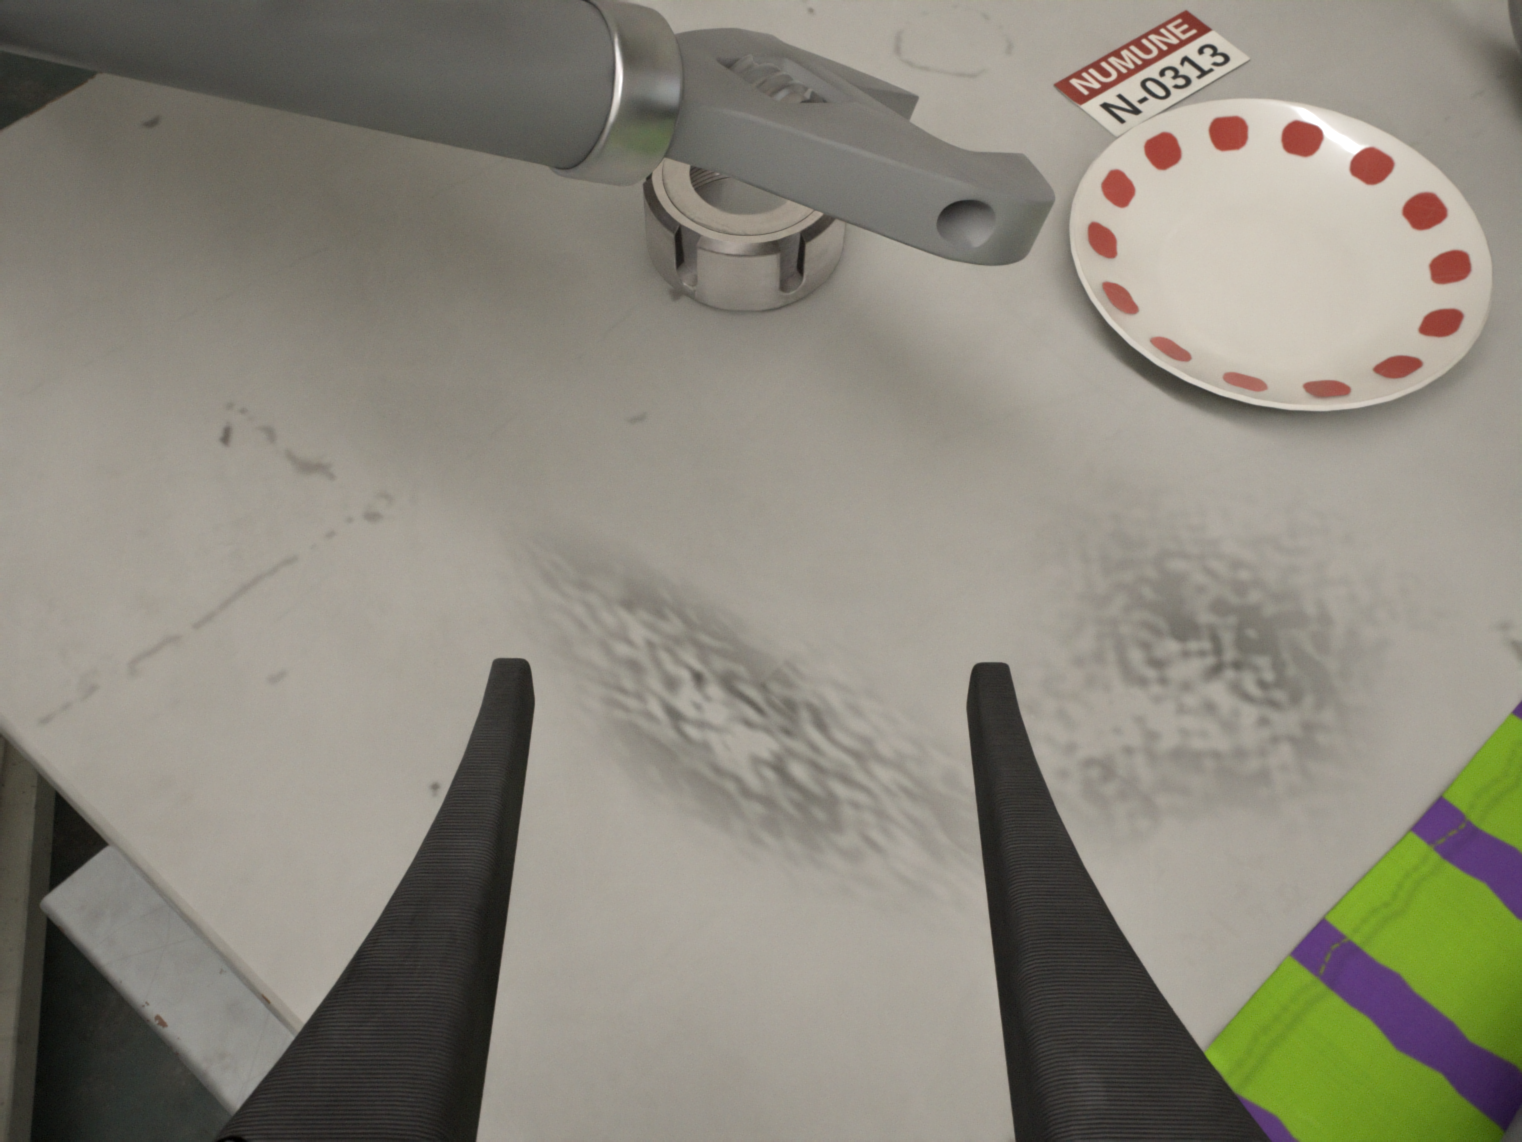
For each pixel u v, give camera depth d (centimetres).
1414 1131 30.4
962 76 44.9
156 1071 103.3
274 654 35.2
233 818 33.2
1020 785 15.2
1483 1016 31.5
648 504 37.4
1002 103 44.4
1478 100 44.7
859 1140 30.1
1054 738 34.5
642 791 33.7
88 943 38.8
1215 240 41.4
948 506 37.5
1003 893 14.5
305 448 38.0
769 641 35.6
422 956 13.6
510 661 16.5
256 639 35.3
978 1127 30.3
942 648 35.6
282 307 40.2
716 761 34.0
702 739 34.3
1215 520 37.4
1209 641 35.8
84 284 40.4
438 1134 12.5
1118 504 37.6
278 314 40.1
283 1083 12.7
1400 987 31.8
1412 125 44.2
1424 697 35.2
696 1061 30.8
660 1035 31.1
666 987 31.5
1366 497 37.9
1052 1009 13.3
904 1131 30.2
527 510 37.2
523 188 42.4
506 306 40.3
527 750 16.4
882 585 36.4
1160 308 40.0
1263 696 35.1
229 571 36.2
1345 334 39.9
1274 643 35.8
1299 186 42.0
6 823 89.8
